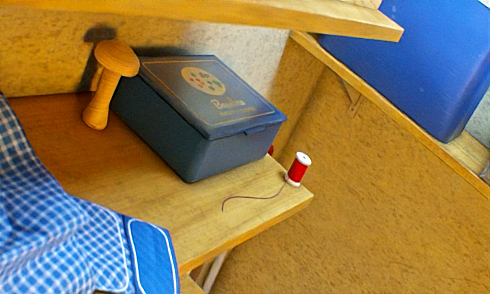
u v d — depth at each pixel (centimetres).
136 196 70.1
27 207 48.4
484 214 144.5
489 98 141.4
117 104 82.8
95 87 85.6
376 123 157.1
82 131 75.0
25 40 69.2
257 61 125.4
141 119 80.9
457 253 148.9
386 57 121.8
